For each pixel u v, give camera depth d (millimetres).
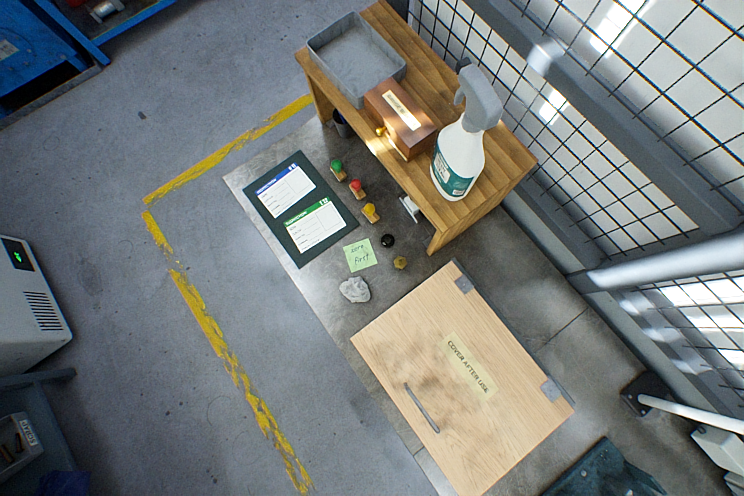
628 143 530
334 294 909
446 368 778
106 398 1691
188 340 1749
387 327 803
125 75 2161
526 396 758
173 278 1829
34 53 1925
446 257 924
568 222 815
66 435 1655
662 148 510
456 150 536
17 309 1544
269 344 1732
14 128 2088
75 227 1918
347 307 899
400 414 833
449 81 746
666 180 515
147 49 2205
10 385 1414
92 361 1737
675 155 506
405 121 654
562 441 808
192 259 1853
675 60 491
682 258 567
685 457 793
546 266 911
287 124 2041
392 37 779
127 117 2084
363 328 805
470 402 759
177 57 2183
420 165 699
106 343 1757
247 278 1819
